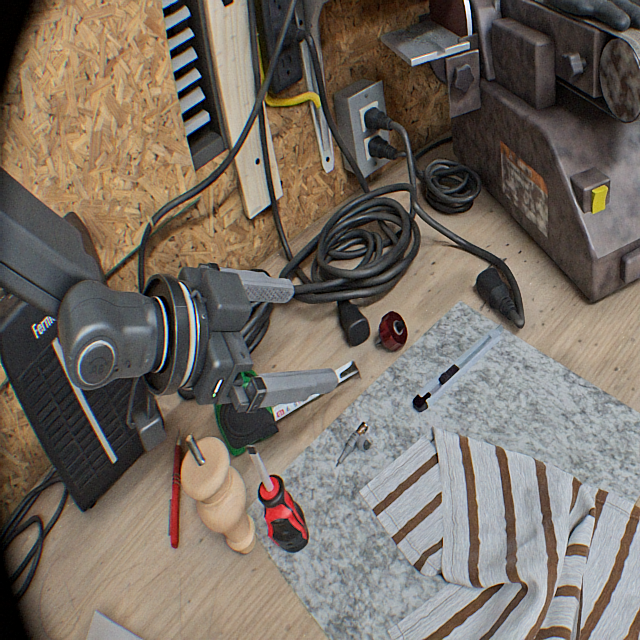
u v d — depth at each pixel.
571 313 0.654
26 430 0.409
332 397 0.564
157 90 0.489
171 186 0.550
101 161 0.445
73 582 0.362
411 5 0.809
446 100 0.956
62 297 0.225
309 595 0.412
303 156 0.738
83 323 0.221
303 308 0.660
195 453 0.364
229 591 0.403
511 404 0.562
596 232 0.622
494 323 0.641
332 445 0.521
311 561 0.434
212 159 0.604
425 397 0.556
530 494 0.481
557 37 0.622
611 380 0.585
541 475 0.491
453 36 0.720
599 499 0.488
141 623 0.359
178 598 0.387
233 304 0.339
